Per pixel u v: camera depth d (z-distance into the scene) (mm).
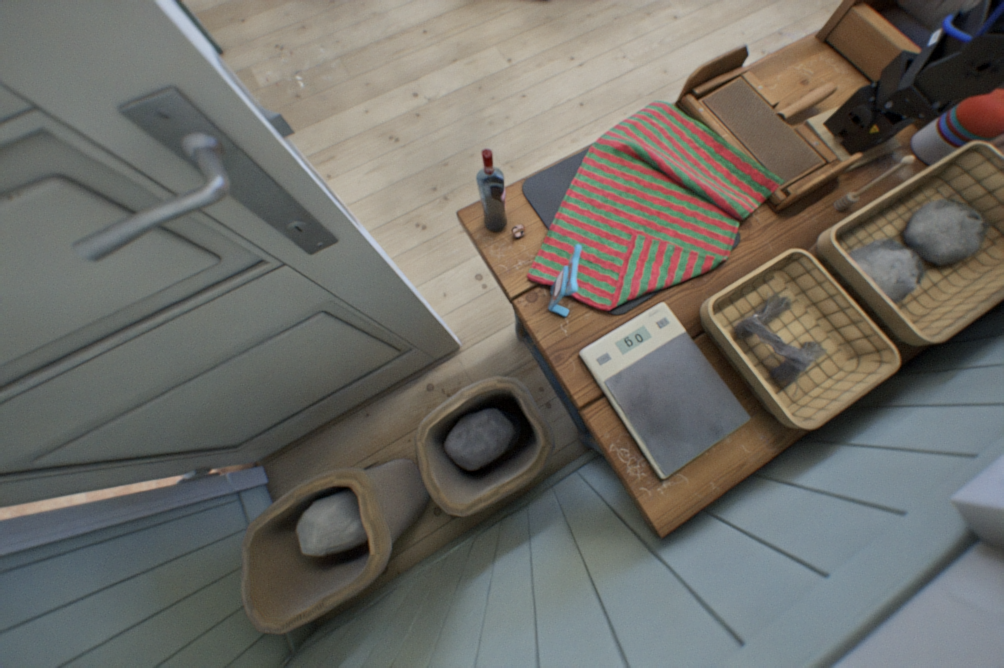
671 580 375
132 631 668
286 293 498
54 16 192
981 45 418
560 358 499
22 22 188
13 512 1124
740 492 455
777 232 555
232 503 1009
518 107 1582
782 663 228
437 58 1662
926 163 592
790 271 512
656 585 381
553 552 611
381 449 1179
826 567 285
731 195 555
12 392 397
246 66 1645
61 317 352
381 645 663
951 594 218
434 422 766
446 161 1501
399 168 1490
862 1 614
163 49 225
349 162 1498
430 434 786
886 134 545
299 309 548
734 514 419
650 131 598
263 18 1732
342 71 1638
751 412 479
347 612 1010
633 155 578
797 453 463
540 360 1098
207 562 860
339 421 1204
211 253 387
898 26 680
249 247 397
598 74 1637
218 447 900
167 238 340
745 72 620
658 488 452
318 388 893
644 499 449
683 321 514
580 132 1545
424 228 1411
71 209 278
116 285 354
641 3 1767
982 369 406
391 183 1469
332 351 750
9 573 569
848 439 428
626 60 1661
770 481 439
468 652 470
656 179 572
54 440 510
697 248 538
